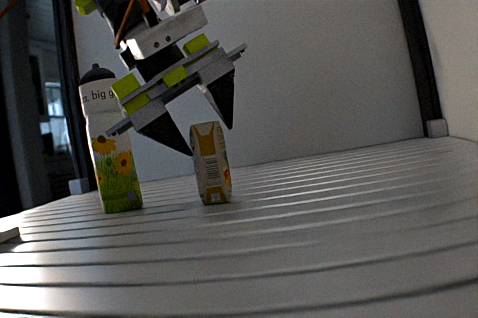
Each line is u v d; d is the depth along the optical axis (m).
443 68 0.760
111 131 0.486
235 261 0.284
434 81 0.842
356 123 0.927
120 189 0.596
